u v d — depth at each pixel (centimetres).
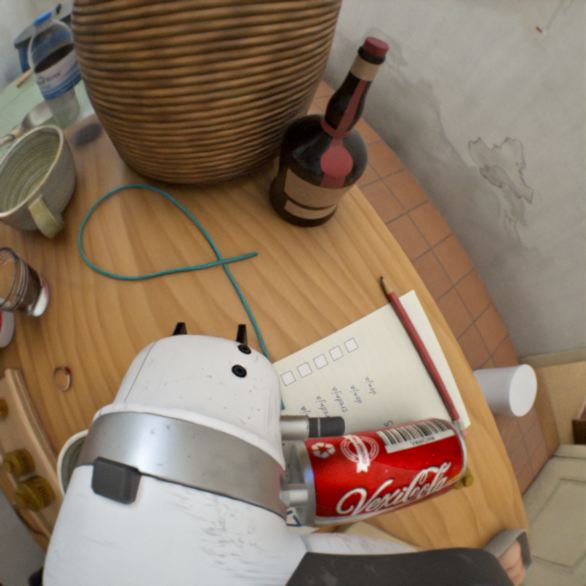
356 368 22.8
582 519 44.1
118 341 20.2
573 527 45.2
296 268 24.1
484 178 98.1
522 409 82.3
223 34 9.7
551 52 38.1
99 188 22.9
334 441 17.0
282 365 21.9
